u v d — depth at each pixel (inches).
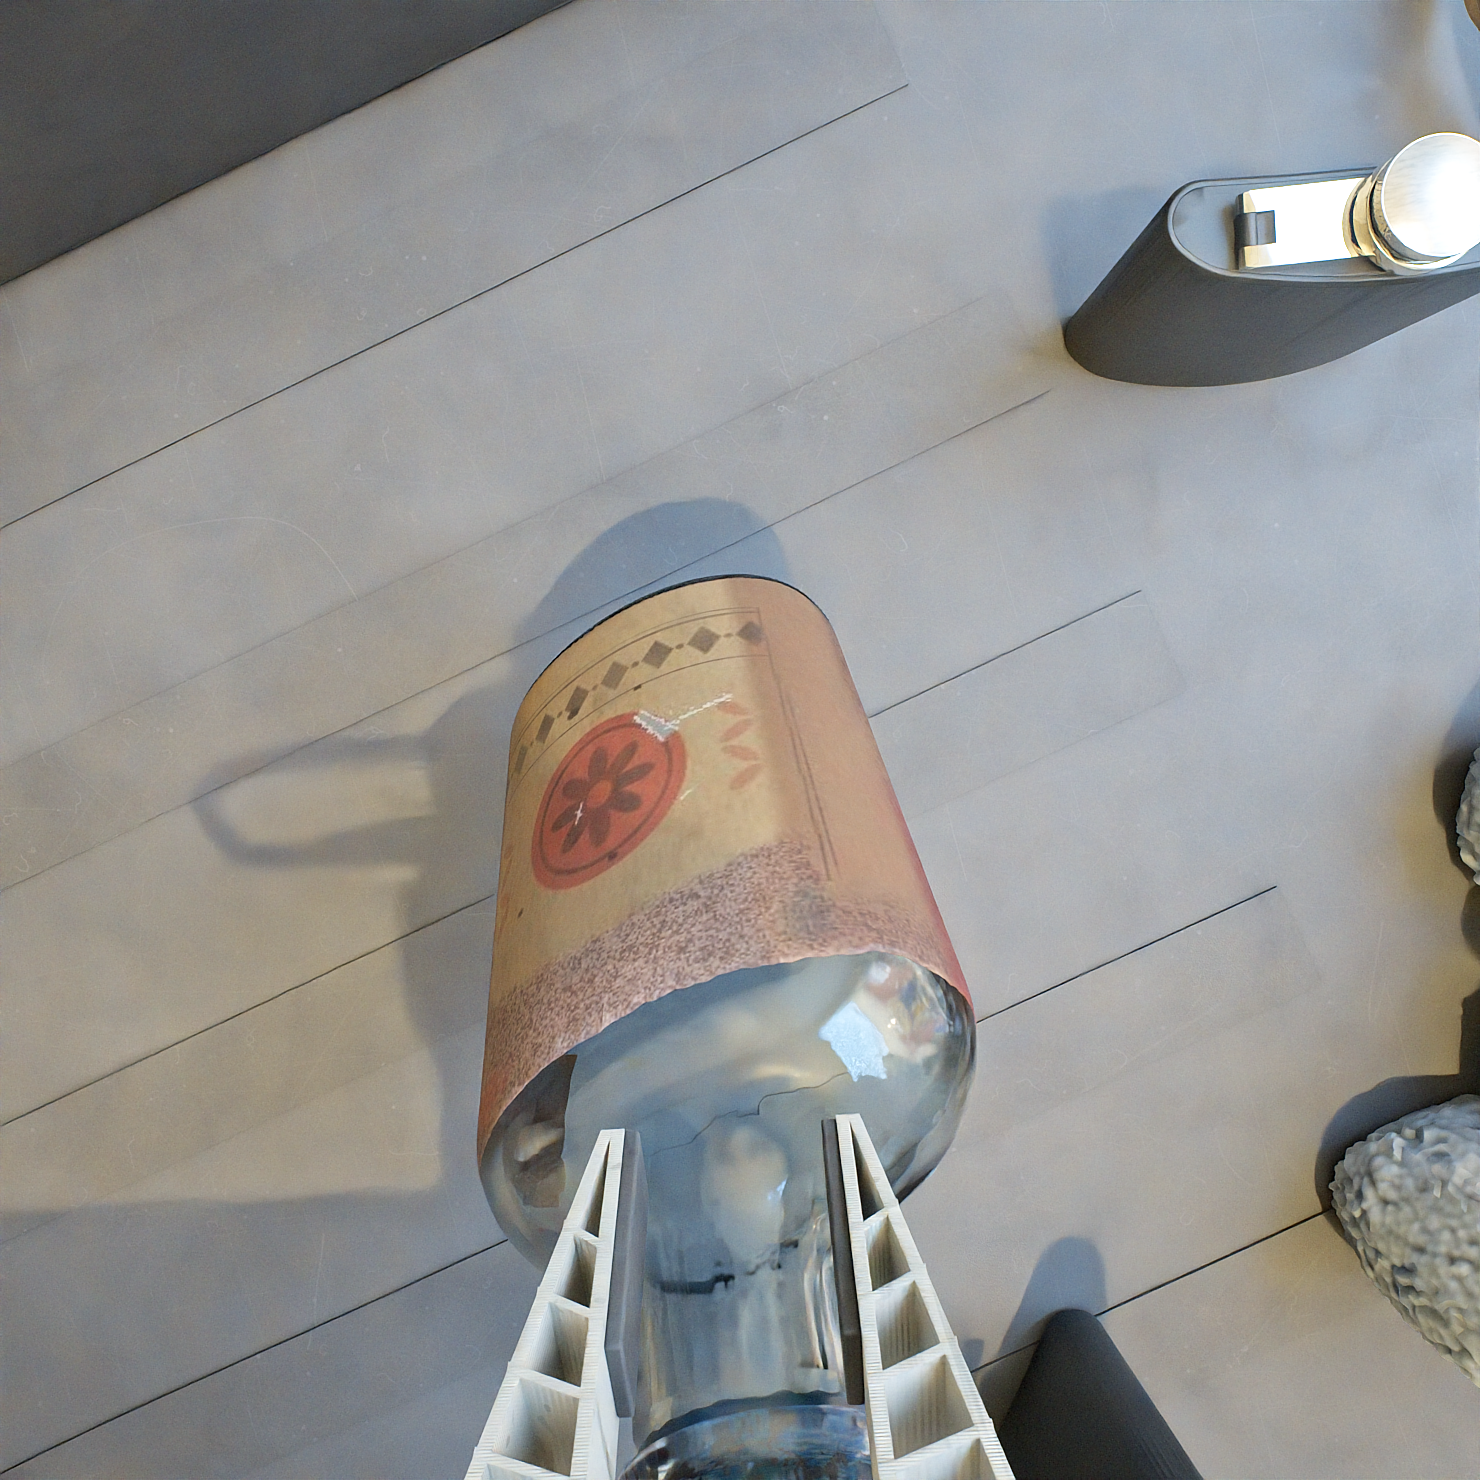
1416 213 9.23
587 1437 4.85
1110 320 11.85
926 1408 5.15
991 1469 4.61
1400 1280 12.28
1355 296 10.17
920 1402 5.12
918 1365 5.02
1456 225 9.23
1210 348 11.82
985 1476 4.71
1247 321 10.90
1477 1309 11.57
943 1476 4.73
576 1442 4.84
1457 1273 11.77
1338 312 10.64
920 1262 5.48
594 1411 4.98
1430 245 9.27
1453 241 9.26
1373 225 9.51
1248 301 10.34
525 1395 5.18
